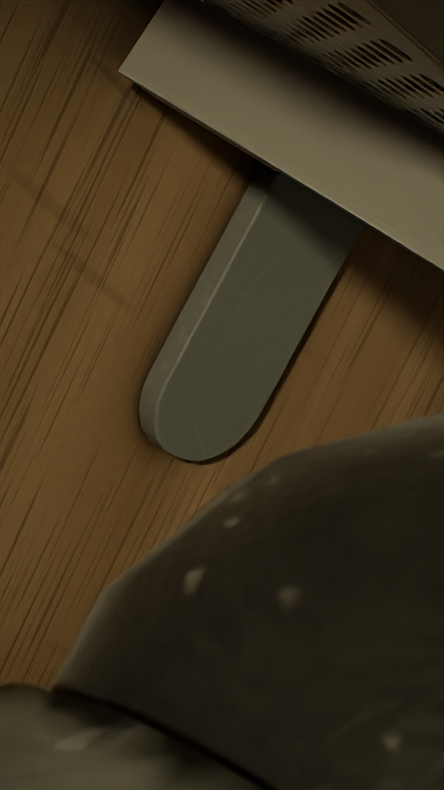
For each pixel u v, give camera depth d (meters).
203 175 0.353
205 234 0.360
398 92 0.276
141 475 0.377
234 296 0.364
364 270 0.390
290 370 0.389
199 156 0.351
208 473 0.388
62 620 0.381
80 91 0.329
